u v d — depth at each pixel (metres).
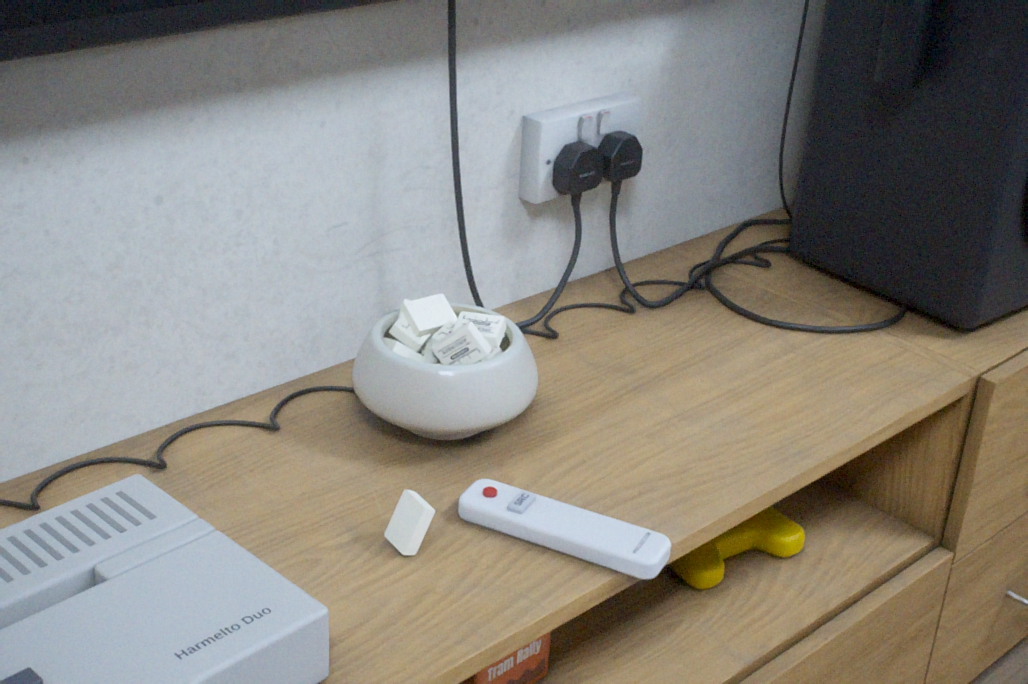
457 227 1.384
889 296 1.514
